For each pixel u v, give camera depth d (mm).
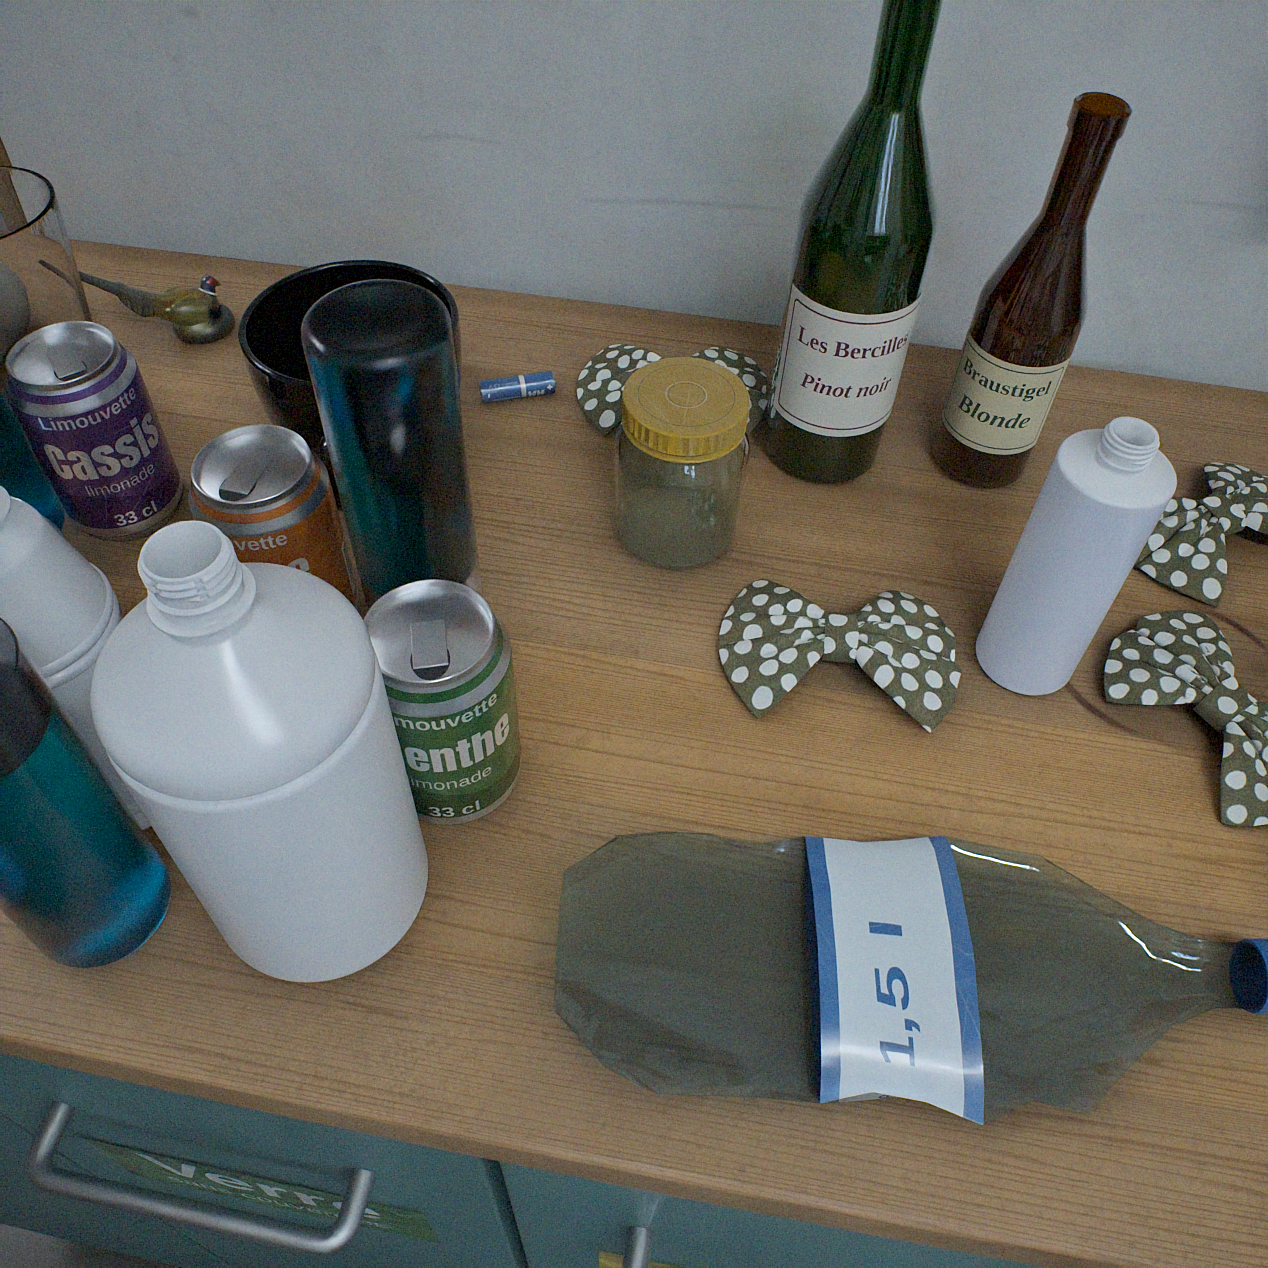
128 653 341
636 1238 505
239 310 772
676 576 619
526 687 567
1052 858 511
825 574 623
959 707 565
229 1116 485
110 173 802
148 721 331
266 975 465
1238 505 636
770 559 629
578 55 677
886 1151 426
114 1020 451
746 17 642
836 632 565
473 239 792
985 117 661
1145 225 694
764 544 637
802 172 709
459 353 630
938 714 546
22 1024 448
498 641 447
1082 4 604
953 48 634
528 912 487
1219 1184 420
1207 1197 417
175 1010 454
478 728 451
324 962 438
